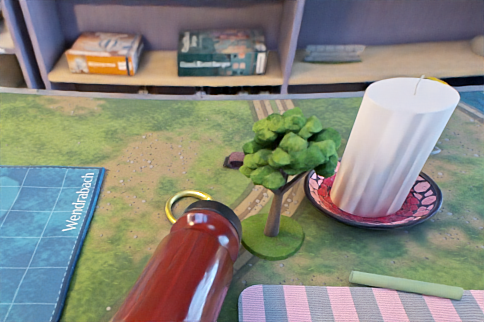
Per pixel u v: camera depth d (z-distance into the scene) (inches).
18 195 18.15
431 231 16.09
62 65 72.75
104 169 19.74
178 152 20.95
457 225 16.28
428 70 66.93
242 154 19.66
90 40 72.54
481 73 66.46
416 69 67.47
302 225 16.61
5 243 15.92
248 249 15.58
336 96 24.70
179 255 11.05
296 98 24.79
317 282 14.34
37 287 14.10
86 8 73.78
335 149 13.24
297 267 14.90
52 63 71.93
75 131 22.52
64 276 14.51
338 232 16.23
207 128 22.67
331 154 12.27
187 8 72.60
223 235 12.88
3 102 24.84
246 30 72.95
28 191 18.35
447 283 14.18
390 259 15.07
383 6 71.32
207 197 17.52
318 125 12.37
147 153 20.91
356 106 23.80
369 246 15.60
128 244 15.99
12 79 78.75
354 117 22.90
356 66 69.65
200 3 71.98
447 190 17.90
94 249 15.79
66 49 78.01
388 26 73.36
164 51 77.43
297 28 62.38
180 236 11.79
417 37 74.48
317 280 14.41
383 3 71.03
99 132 22.46
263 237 15.89
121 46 70.65
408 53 72.16
